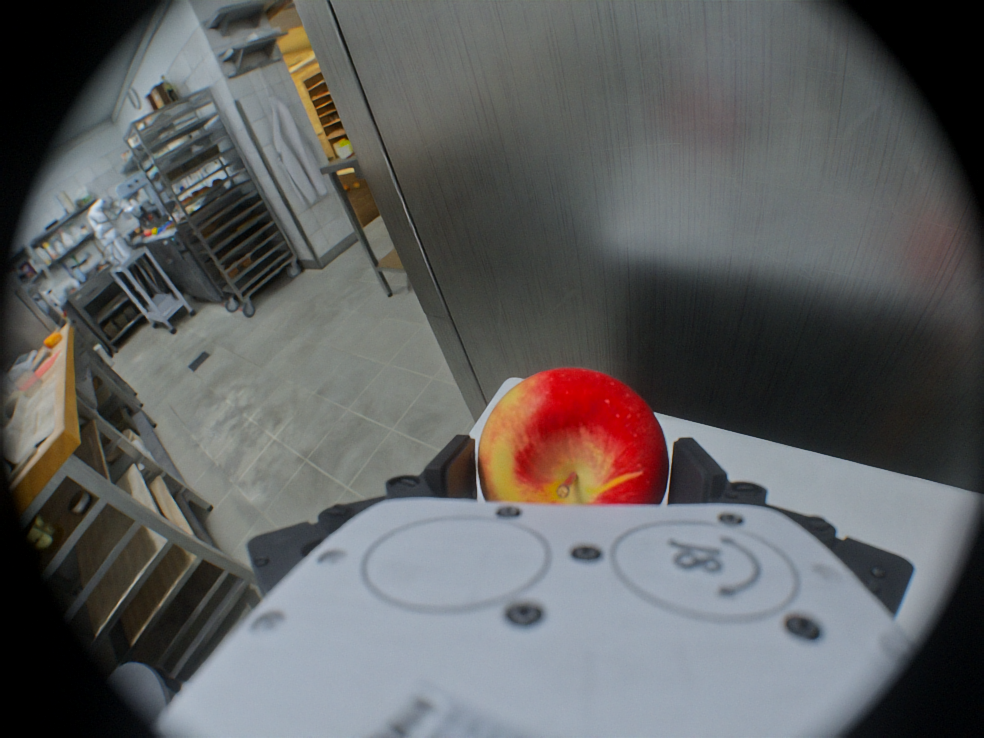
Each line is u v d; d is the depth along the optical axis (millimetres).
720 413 461
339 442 1565
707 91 227
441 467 117
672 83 236
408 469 1390
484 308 555
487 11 252
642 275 384
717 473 100
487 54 284
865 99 167
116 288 3682
